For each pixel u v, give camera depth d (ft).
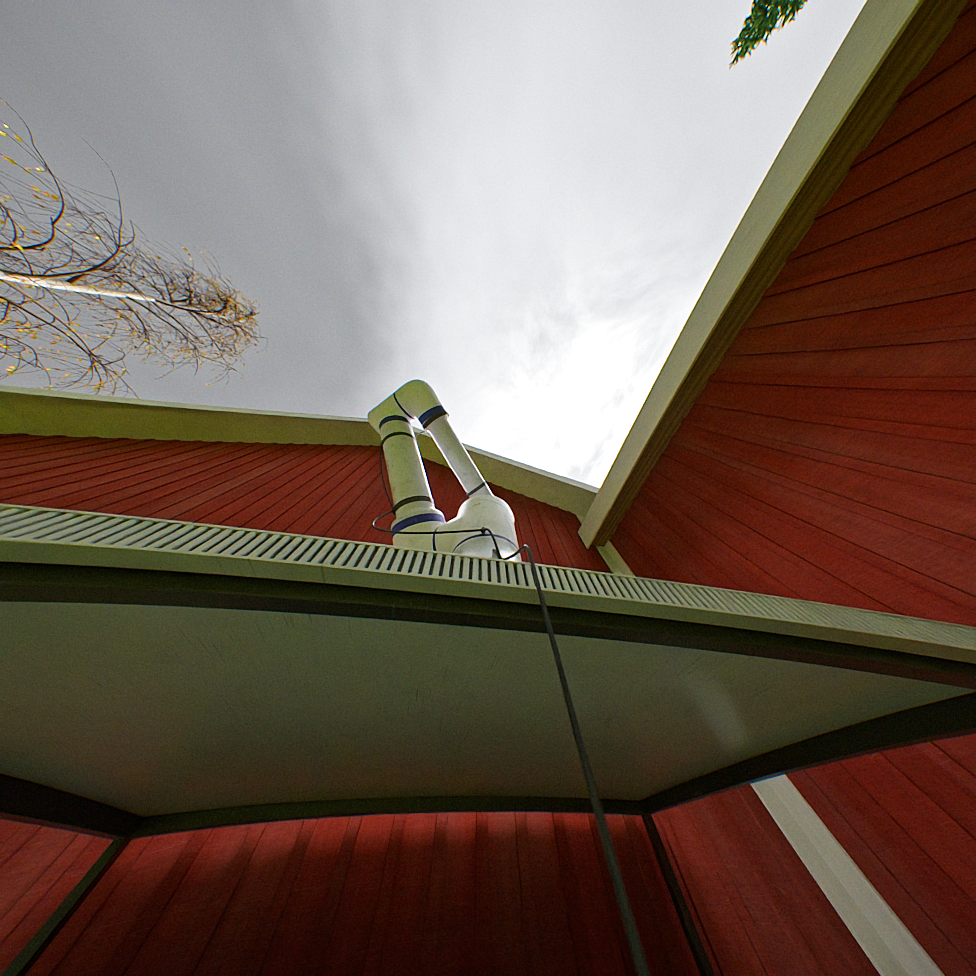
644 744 2.158
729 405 5.322
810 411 4.147
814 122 4.269
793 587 4.011
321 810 2.794
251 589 0.850
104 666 1.210
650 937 2.816
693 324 5.638
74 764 1.804
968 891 2.824
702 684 1.544
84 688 1.302
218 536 0.867
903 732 1.698
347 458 11.265
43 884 2.571
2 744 1.555
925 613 3.040
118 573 0.826
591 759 2.379
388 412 2.701
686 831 3.455
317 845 2.842
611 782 2.854
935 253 3.439
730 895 3.123
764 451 4.631
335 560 0.882
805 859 3.506
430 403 2.681
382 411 2.730
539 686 1.526
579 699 1.643
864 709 1.718
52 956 2.364
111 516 0.862
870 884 3.261
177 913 2.517
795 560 3.999
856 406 3.717
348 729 1.801
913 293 3.476
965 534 2.910
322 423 11.612
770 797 3.914
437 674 1.407
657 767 2.538
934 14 3.802
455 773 2.527
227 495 7.533
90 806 2.225
